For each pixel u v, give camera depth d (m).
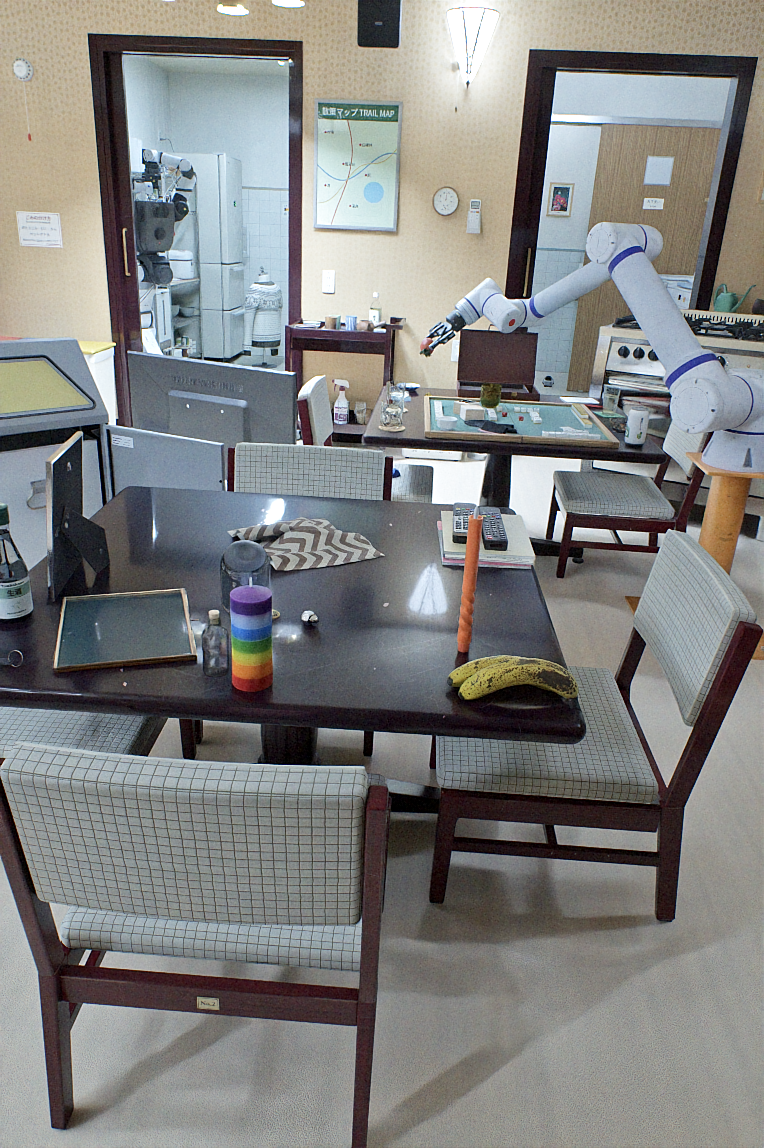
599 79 6.066
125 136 4.446
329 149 4.340
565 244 7.480
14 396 2.260
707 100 6.065
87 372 2.413
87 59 4.278
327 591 1.526
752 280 4.442
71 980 1.102
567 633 2.704
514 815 1.497
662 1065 1.301
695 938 1.541
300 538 1.713
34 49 4.279
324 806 0.875
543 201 7.356
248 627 1.148
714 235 4.364
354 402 4.869
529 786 1.478
